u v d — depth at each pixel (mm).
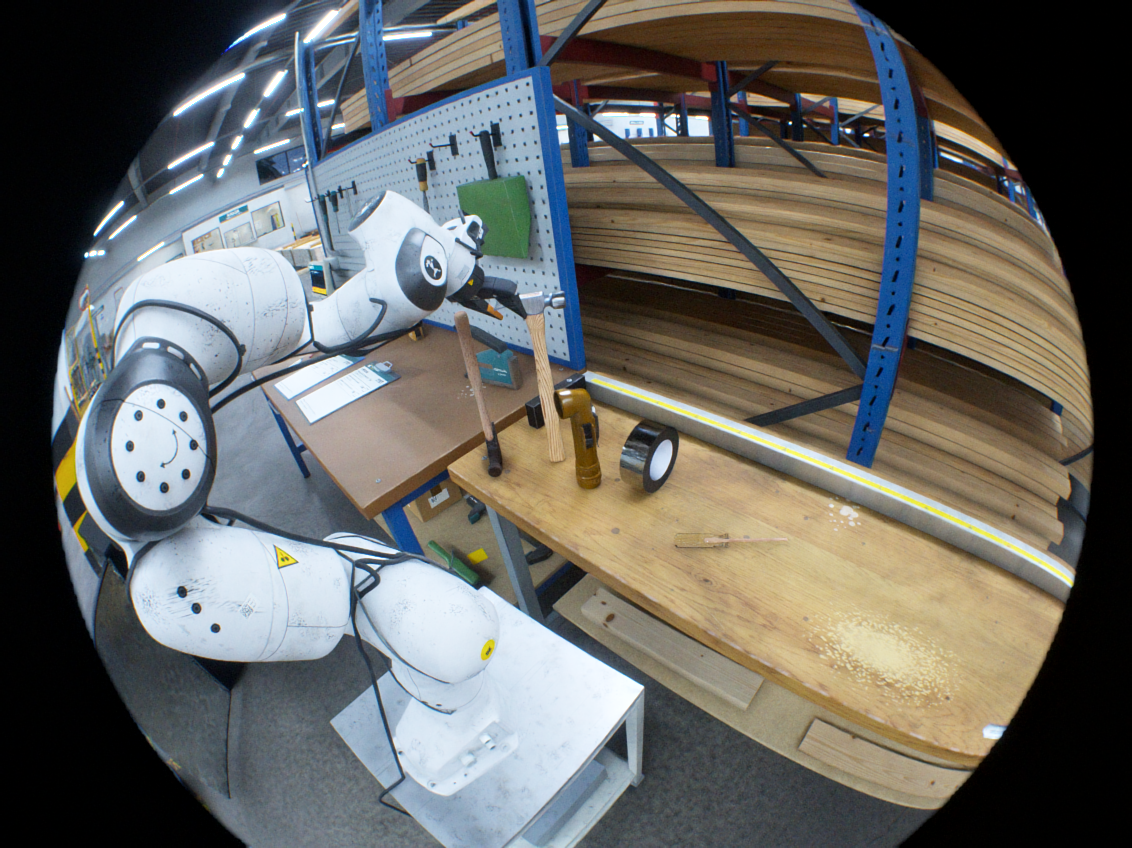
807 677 520
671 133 15990
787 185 1266
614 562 736
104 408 146
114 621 773
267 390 1497
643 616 1326
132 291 200
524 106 908
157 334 213
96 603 690
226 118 8539
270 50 5141
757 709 1065
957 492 1226
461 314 793
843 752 874
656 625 1294
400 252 489
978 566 573
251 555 281
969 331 785
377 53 1530
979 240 877
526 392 1213
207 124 7883
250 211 13441
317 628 316
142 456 162
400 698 693
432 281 511
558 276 1143
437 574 444
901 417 1431
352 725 645
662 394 1130
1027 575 498
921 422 1375
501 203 1029
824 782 987
